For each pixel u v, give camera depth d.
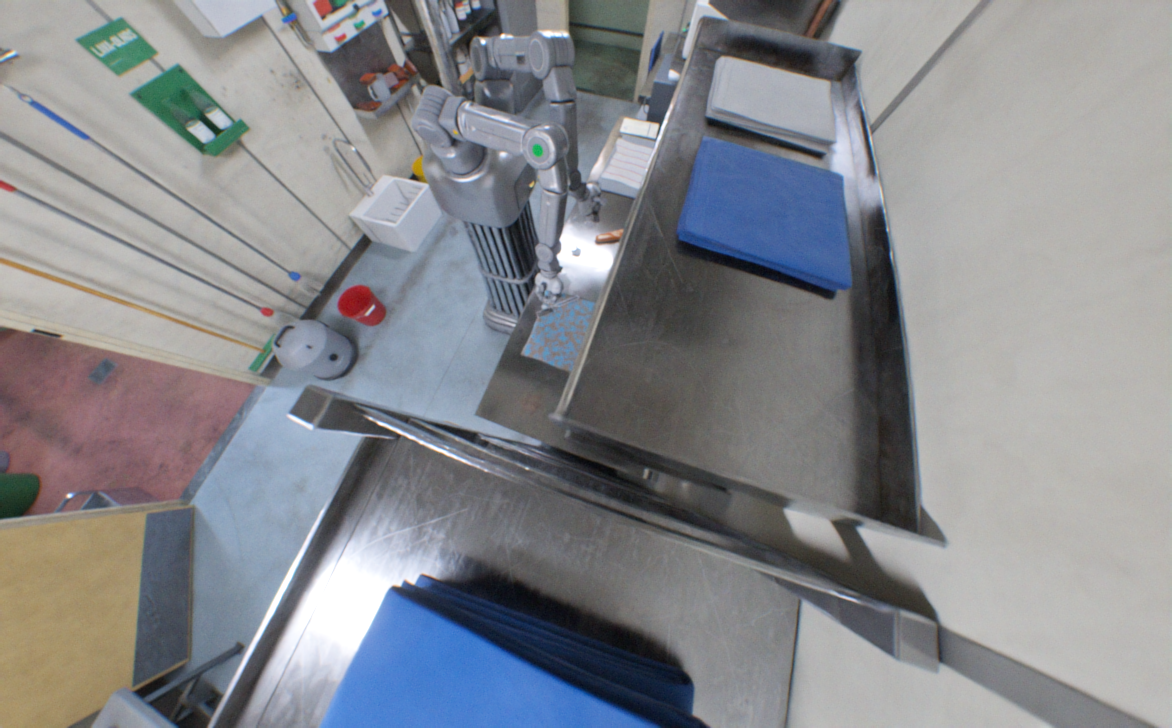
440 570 0.268
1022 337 0.167
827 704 0.204
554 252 0.900
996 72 0.222
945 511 0.180
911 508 0.196
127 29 0.951
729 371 0.264
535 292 1.094
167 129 1.142
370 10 1.644
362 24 1.608
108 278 1.115
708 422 0.247
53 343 2.052
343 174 1.997
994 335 0.182
